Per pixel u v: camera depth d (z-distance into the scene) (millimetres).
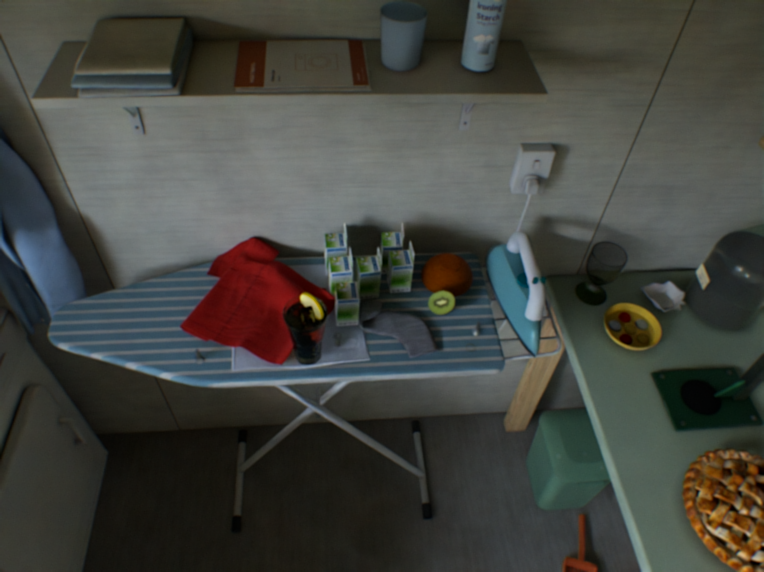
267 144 1182
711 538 1072
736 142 1281
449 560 1796
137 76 867
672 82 1153
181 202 1275
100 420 1943
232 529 1803
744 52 1114
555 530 1870
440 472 1981
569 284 1540
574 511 1913
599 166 1301
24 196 1155
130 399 1860
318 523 1851
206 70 941
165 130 1136
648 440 1255
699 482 1147
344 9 990
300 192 1284
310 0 974
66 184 1211
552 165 1288
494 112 1172
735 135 1266
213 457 1977
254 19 989
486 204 1359
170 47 899
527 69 991
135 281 1451
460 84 948
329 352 1222
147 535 1800
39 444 1418
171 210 1290
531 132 1216
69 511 1561
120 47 895
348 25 1012
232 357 1202
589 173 1314
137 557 1757
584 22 1044
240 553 1781
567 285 1537
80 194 1234
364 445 2032
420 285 1355
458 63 992
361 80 934
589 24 1047
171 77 869
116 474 1921
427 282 1340
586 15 1034
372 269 1258
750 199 1420
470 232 1424
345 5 985
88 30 976
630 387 1341
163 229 1329
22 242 1179
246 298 1295
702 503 1112
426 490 1914
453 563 1791
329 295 1283
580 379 1360
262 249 1361
